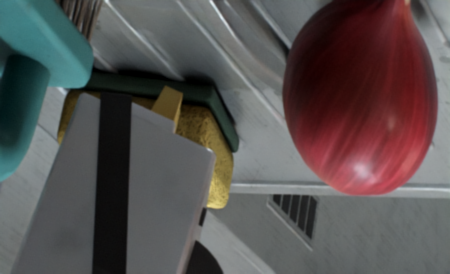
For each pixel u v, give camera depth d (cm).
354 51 49.1
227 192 69.7
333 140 49.2
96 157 42.9
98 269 40.4
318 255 100.6
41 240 40.7
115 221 41.5
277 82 58.8
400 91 48.9
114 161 42.9
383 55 49.0
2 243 75.0
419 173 69.9
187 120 65.6
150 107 66.5
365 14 49.9
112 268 40.5
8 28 54.9
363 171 49.4
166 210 42.3
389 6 49.7
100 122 43.7
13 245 76.0
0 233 74.9
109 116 44.0
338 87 48.8
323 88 49.1
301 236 97.5
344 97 48.7
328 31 50.0
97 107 44.2
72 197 41.8
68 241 40.9
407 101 49.1
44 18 53.9
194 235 43.2
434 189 70.7
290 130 51.3
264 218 92.3
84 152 43.0
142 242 41.4
